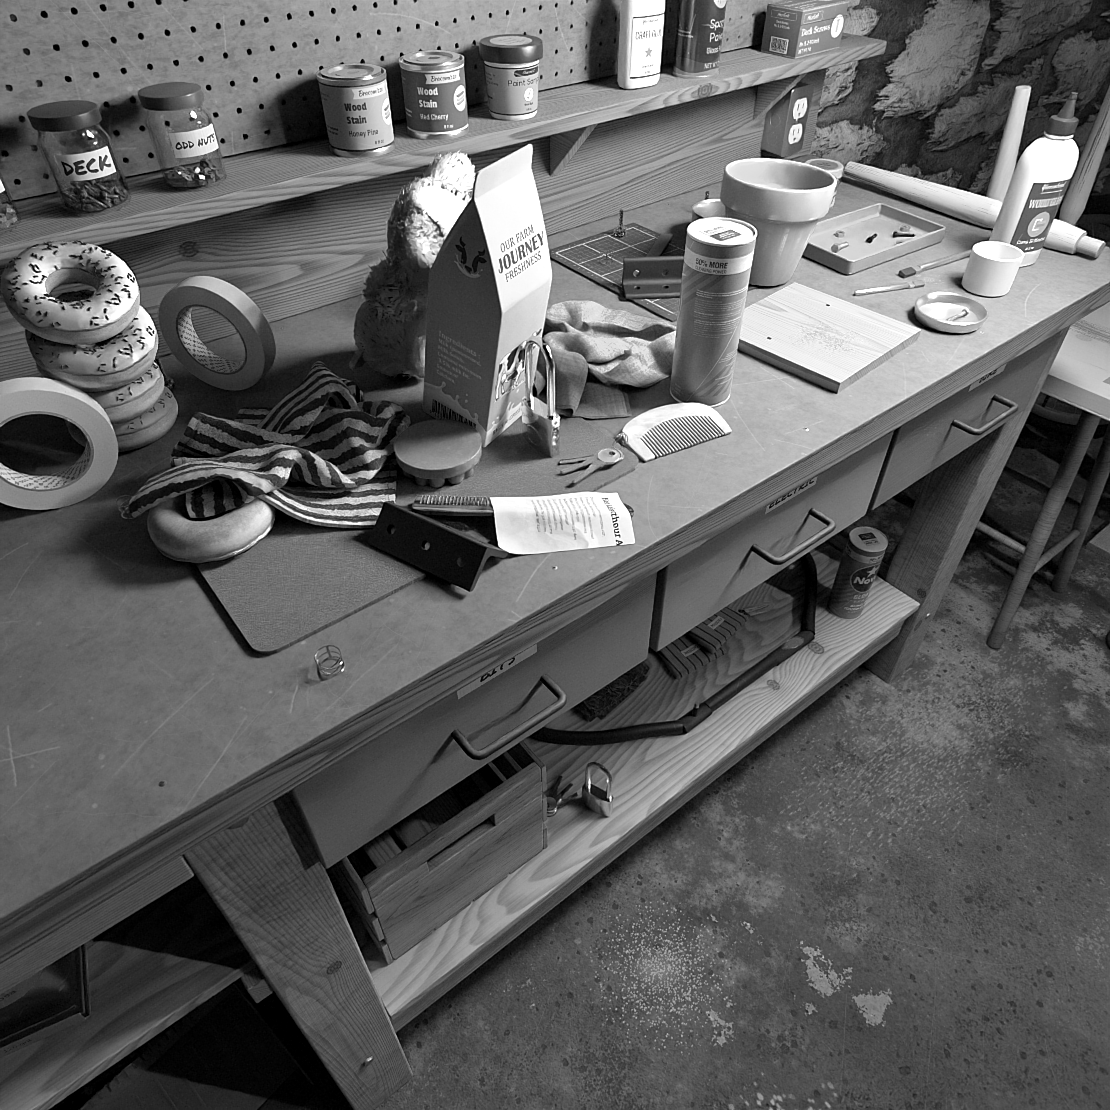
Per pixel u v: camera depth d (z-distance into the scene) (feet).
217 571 2.242
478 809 3.286
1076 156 3.400
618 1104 3.845
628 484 2.544
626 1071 3.944
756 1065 3.961
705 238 2.507
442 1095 3.874
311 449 2.523
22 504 2.400
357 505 2.429
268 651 2.032
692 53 3.625
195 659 2.032
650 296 3.454
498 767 3.923
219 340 3.230
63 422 2.807
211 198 2.616
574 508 2.390
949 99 5.781
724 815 4.933
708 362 2.733
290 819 2.191
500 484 2.522
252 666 2.015
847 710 5.497
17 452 2.679
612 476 2.550
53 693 1.956
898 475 3.464
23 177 2.548
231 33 2.686
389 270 2.560
